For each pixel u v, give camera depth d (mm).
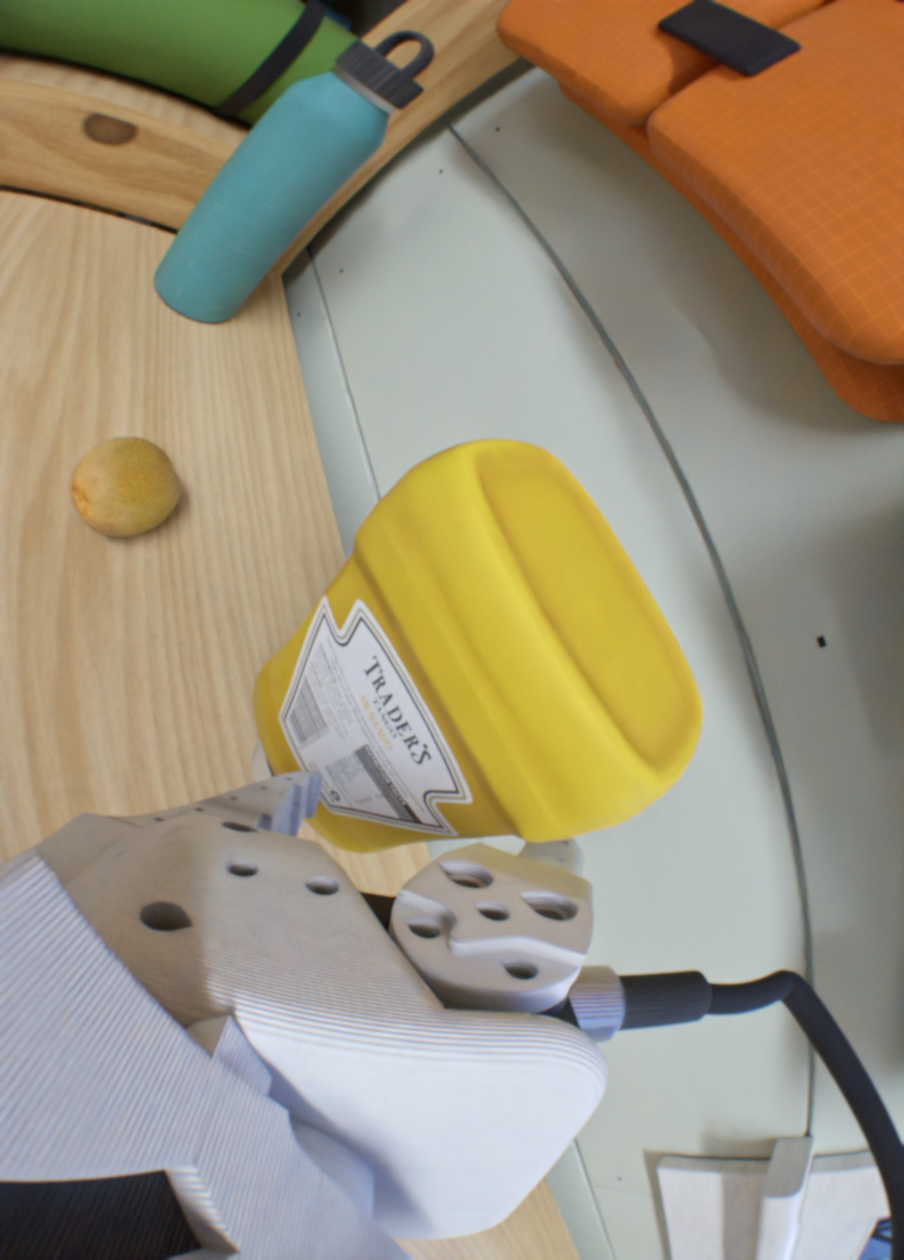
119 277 241
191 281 252
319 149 186
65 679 173
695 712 80
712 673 207
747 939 191
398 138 269
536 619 65
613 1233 210
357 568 91
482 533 67
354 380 350
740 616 199
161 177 236
